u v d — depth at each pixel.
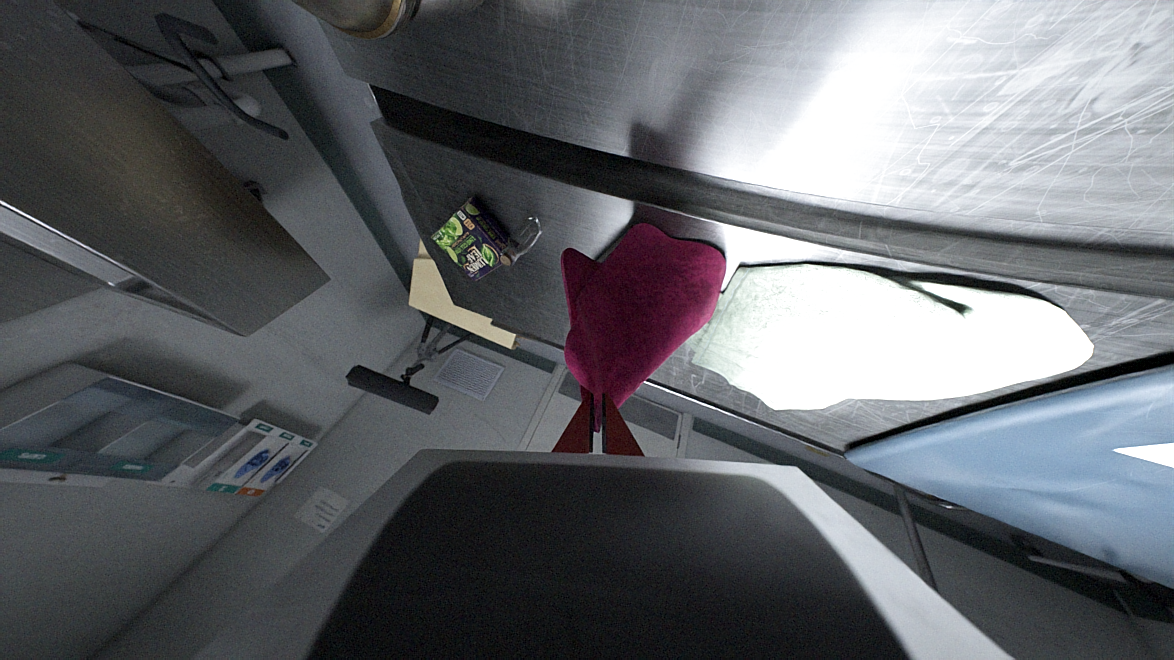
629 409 2.162
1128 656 1.691
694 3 0.178
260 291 1.005
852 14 0.165
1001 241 0.260
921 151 0.191
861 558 0.059
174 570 1.581
